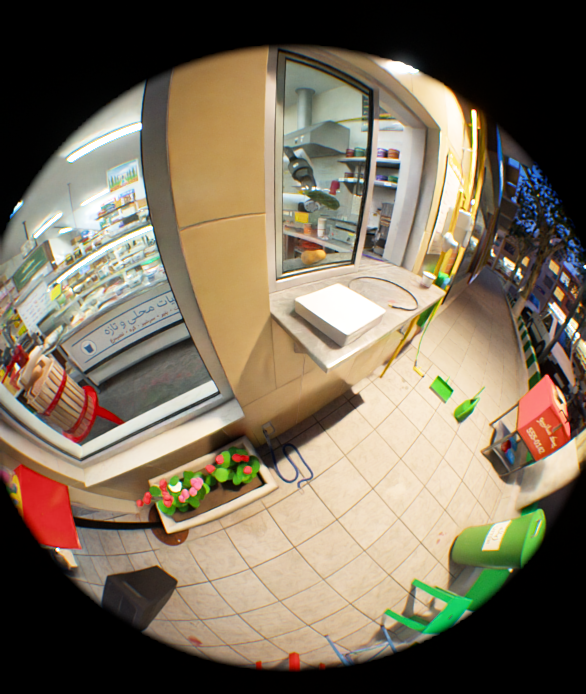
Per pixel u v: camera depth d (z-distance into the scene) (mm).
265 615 295
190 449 655
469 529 450
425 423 1185
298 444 1130
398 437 1133
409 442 1097
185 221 206
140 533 554
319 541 700
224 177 185
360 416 1264
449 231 551
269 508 845
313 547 674
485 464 821
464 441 1020
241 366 516
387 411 1282
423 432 1137
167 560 478
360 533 712
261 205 254
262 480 722
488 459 841
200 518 506
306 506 858
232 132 125
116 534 461
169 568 436
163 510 429
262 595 421
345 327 353
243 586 458
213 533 697
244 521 777
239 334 436
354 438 1152
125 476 494
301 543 695
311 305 408
